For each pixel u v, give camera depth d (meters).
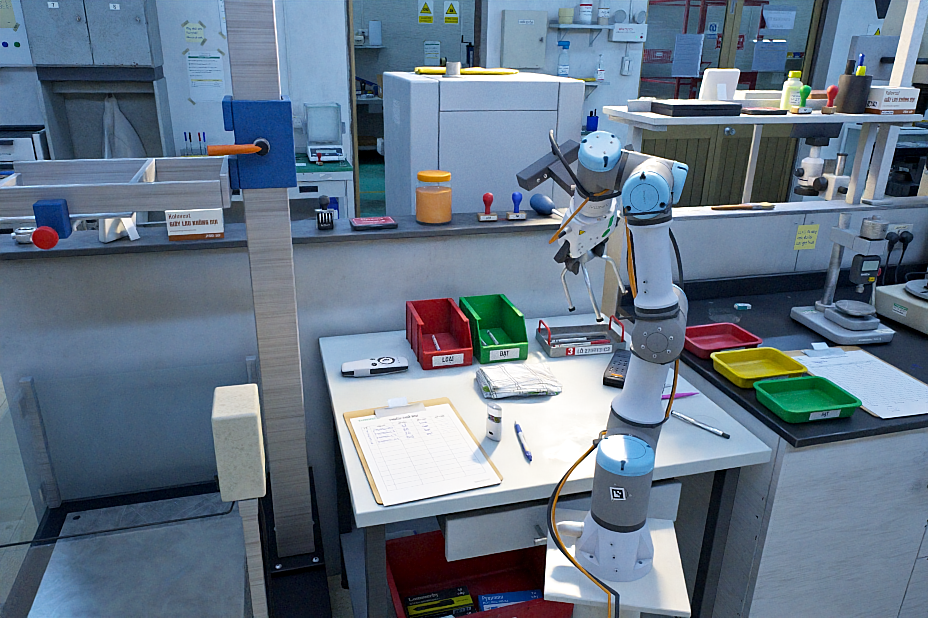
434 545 1.756
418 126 1.872
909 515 1.570
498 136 1.941
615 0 4.808
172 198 1.137
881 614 1.679
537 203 1.898
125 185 1.111
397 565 1.738
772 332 1.840
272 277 1.319
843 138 5.665
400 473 1.242
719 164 5.683
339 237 1.688
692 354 1.701
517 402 1.501
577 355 1.727
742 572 1.551
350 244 1.741
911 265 2.237
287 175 1.243
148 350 1.700
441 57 9.275
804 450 1.403
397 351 1.732
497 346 1.660
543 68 4.843
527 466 1.278
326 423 1.902
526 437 1.370
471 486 1.210
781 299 2.079
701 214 1.992
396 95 2.018
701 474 1.675
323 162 4.267
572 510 1.274
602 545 1.107
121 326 1.663
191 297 1.682
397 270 1.799
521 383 1.532
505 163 1.975
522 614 1.560
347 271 1.764
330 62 4.460
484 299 1.834
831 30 5.390
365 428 1.382
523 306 1.937
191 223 1.608
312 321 1.787
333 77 4.497
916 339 1.814
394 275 1.802
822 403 1.473
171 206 1.141
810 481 1.441
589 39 4.853
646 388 1.142
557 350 1.709
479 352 1.671
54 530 1.645
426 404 1.480
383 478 1.227
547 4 4.695
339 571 2.093
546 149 1.993
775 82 10.740
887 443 1.463
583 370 1.653
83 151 4.258
